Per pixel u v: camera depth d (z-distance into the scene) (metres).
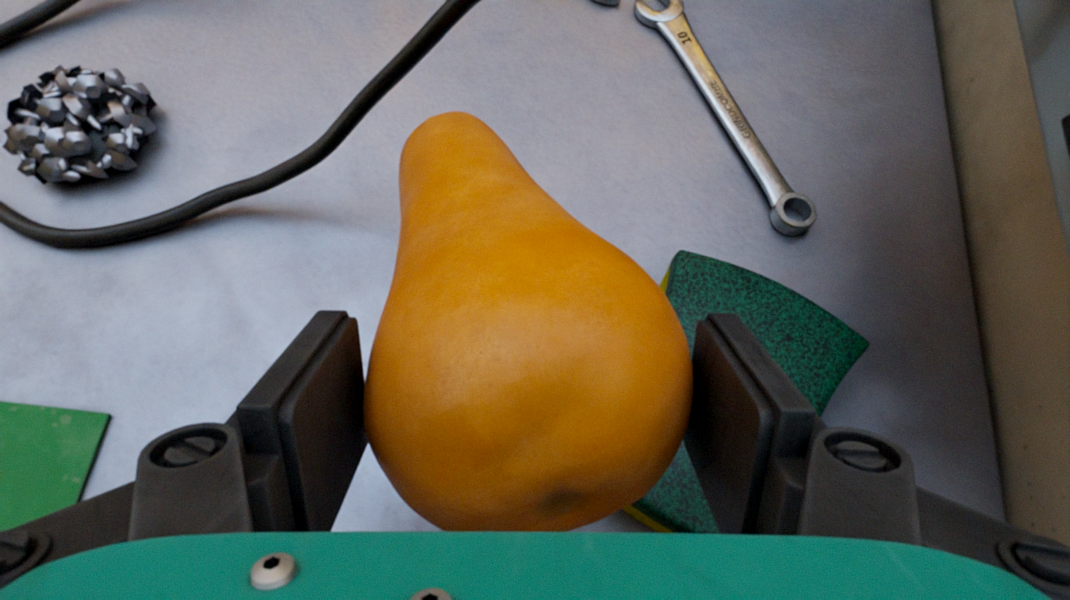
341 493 0.113
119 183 0.246
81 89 0.239
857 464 0.080
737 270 0.208
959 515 0.078
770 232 0.246
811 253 0.243
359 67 0.272
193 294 0.229
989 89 0.254
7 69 0.266
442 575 0.051
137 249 0.235
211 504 0.071
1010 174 0.235
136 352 0.220
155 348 0.221
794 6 0.293
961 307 0.235
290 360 0.100
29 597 0.050
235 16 0.281
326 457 0.104
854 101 0.272
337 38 0.278
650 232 0.244
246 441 0.088
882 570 0.053
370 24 0.282
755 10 0.291
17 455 0.204
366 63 0.273
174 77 0.267
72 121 0.236
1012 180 0.234
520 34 0.282
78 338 0.221
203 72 0.268
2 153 0.250
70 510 0.078
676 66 0.277
